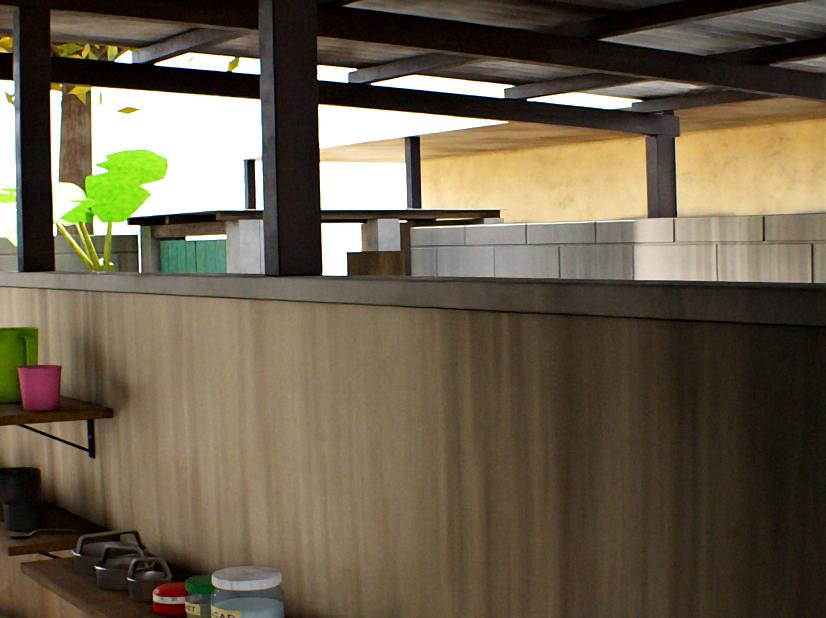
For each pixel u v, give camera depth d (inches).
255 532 82.67
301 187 79.91
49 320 112.51
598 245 225.63
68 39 169.03
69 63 168.31
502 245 247.31
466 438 63.73
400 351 68.03
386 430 69.52
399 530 69.02
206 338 86.81
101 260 278.61
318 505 75.89
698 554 51.38
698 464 51.21
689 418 51.51
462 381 63.76
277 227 79.37
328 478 74.77
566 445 57.69
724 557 50.24
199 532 89.63
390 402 69.06
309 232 80.28
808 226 188.08
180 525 92.20
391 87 191.69
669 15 138.66
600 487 55.99
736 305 48.78
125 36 166.68
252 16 129.79
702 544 51.18
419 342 66.58
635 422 54.04
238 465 84.04
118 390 100.19
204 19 127.33
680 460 52.01
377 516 70.72
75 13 121.96
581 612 57.34
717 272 203.48
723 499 50.18
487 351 62.01
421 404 66.72
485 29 143.21
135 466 98.34
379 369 69.75
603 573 56.05
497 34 144.00
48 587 88.96
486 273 251.46
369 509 71.35
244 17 129.38
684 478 51.87
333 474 74.28
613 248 222.39
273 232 79.81
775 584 48.14
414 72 178.58
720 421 50.16
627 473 54.57
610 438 55.34
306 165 80.02
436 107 195.51
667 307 51.75
